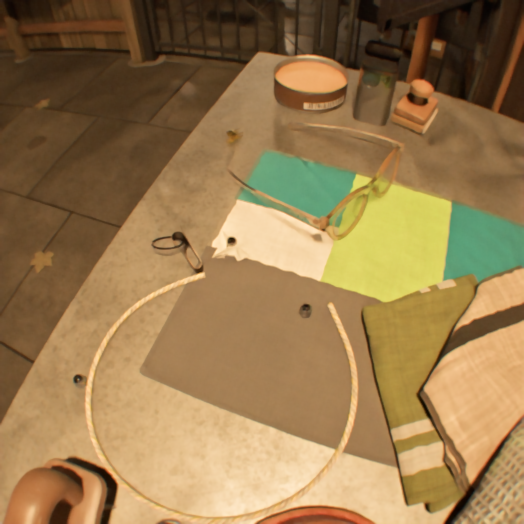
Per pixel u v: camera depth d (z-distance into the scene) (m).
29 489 0.175
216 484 0.251
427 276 0.336
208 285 0.338
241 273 0.343
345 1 2.766
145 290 0.337
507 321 0.290
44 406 0.281
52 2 2.038
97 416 0.278
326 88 0.457
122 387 0.291
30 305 1.322
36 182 1.672
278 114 0.466
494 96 1.342
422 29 0.678
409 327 0.298
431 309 0.305
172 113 1.896
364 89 0.419
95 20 2.089
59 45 2.351
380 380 0.278
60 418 0.276
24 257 1.440
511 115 1.094
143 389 0.290
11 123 1.970
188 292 0.334
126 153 1.741
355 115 0.454
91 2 1.986
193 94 1.984
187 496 0.247
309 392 0.285
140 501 0.244
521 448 0.210
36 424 0.273
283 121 0.458
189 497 0.246
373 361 0.288
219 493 0.248
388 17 0.598
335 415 0.275
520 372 0.256
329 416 0.275
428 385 0.261
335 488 0.247
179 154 0.431
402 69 2.124
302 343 0.307
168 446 0.266
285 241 0.360
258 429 0.273
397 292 0.329
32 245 1.472
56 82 2.181
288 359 0.300
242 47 2.271
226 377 0.294
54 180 1.670
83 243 1.467
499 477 0.205
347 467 0.255
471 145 0.436
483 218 0.371
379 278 0.337
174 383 0.292
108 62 2.263
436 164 0.416
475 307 0.290
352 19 1.375
